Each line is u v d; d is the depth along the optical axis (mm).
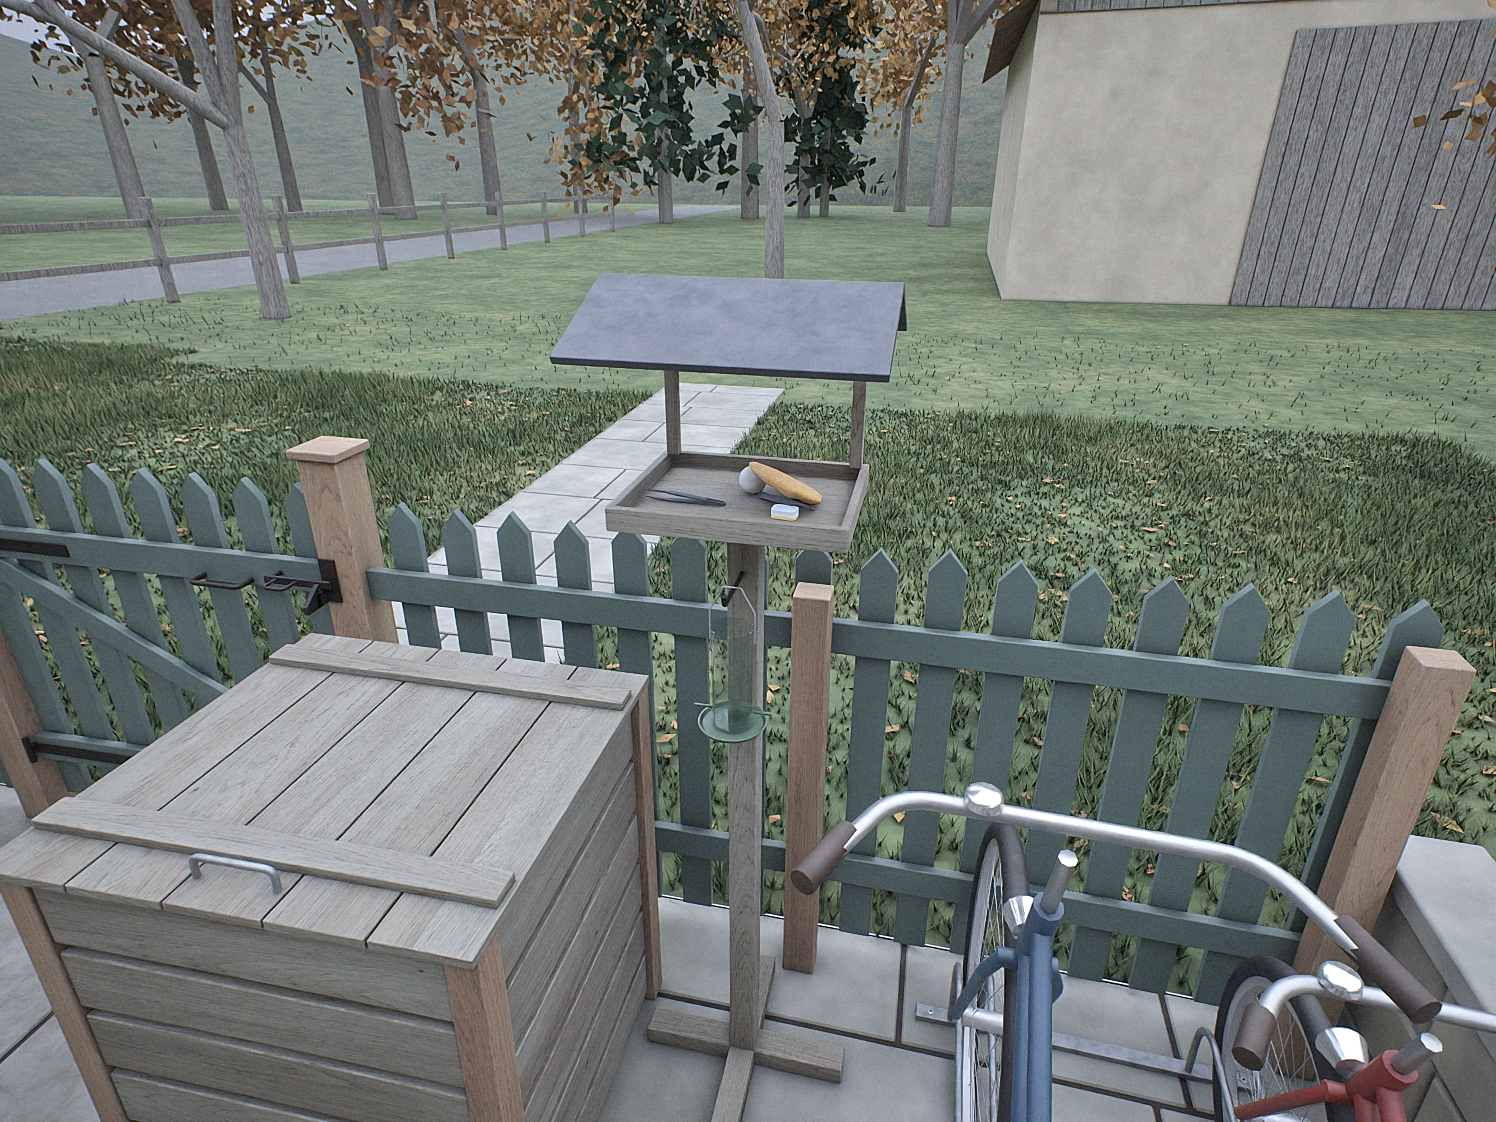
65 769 2344
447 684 1537
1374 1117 1154
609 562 3921
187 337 8851
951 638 1581
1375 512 4304
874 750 1747
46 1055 1767
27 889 1176
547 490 4799
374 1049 1158
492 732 1417
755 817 1477
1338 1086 1199
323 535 1781
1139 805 1660
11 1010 1860
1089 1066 1739
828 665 1620
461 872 1117
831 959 1958
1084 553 3974
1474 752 2676
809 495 1201
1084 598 1518
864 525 4180
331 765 1340
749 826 1487
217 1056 1247
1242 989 1556
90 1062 1318
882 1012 1838
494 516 4433
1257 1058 997
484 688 1522
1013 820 1001
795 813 1748
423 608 1860
